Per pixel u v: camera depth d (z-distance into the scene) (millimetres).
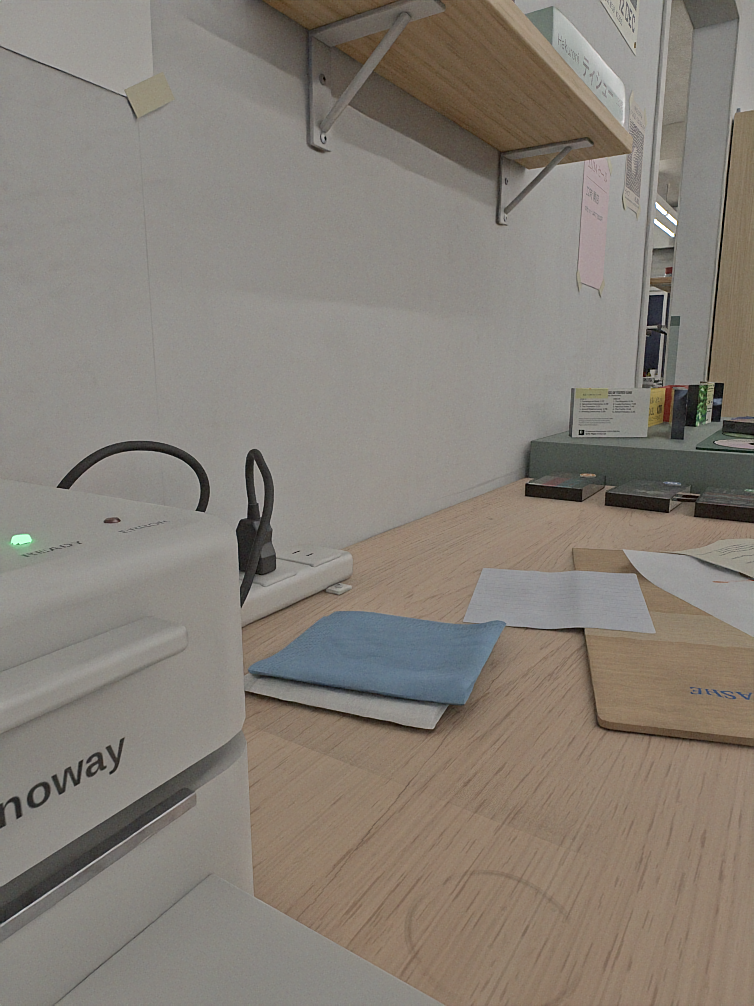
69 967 134
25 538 141
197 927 149
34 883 130
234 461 491
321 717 314
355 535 634
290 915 202
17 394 353
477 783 265
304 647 371
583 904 206
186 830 157
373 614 419
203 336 454
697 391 1146
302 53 504
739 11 2077
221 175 452
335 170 551
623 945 191
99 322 388
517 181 853
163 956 142
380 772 272
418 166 655
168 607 145
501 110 664
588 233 1109
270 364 512
